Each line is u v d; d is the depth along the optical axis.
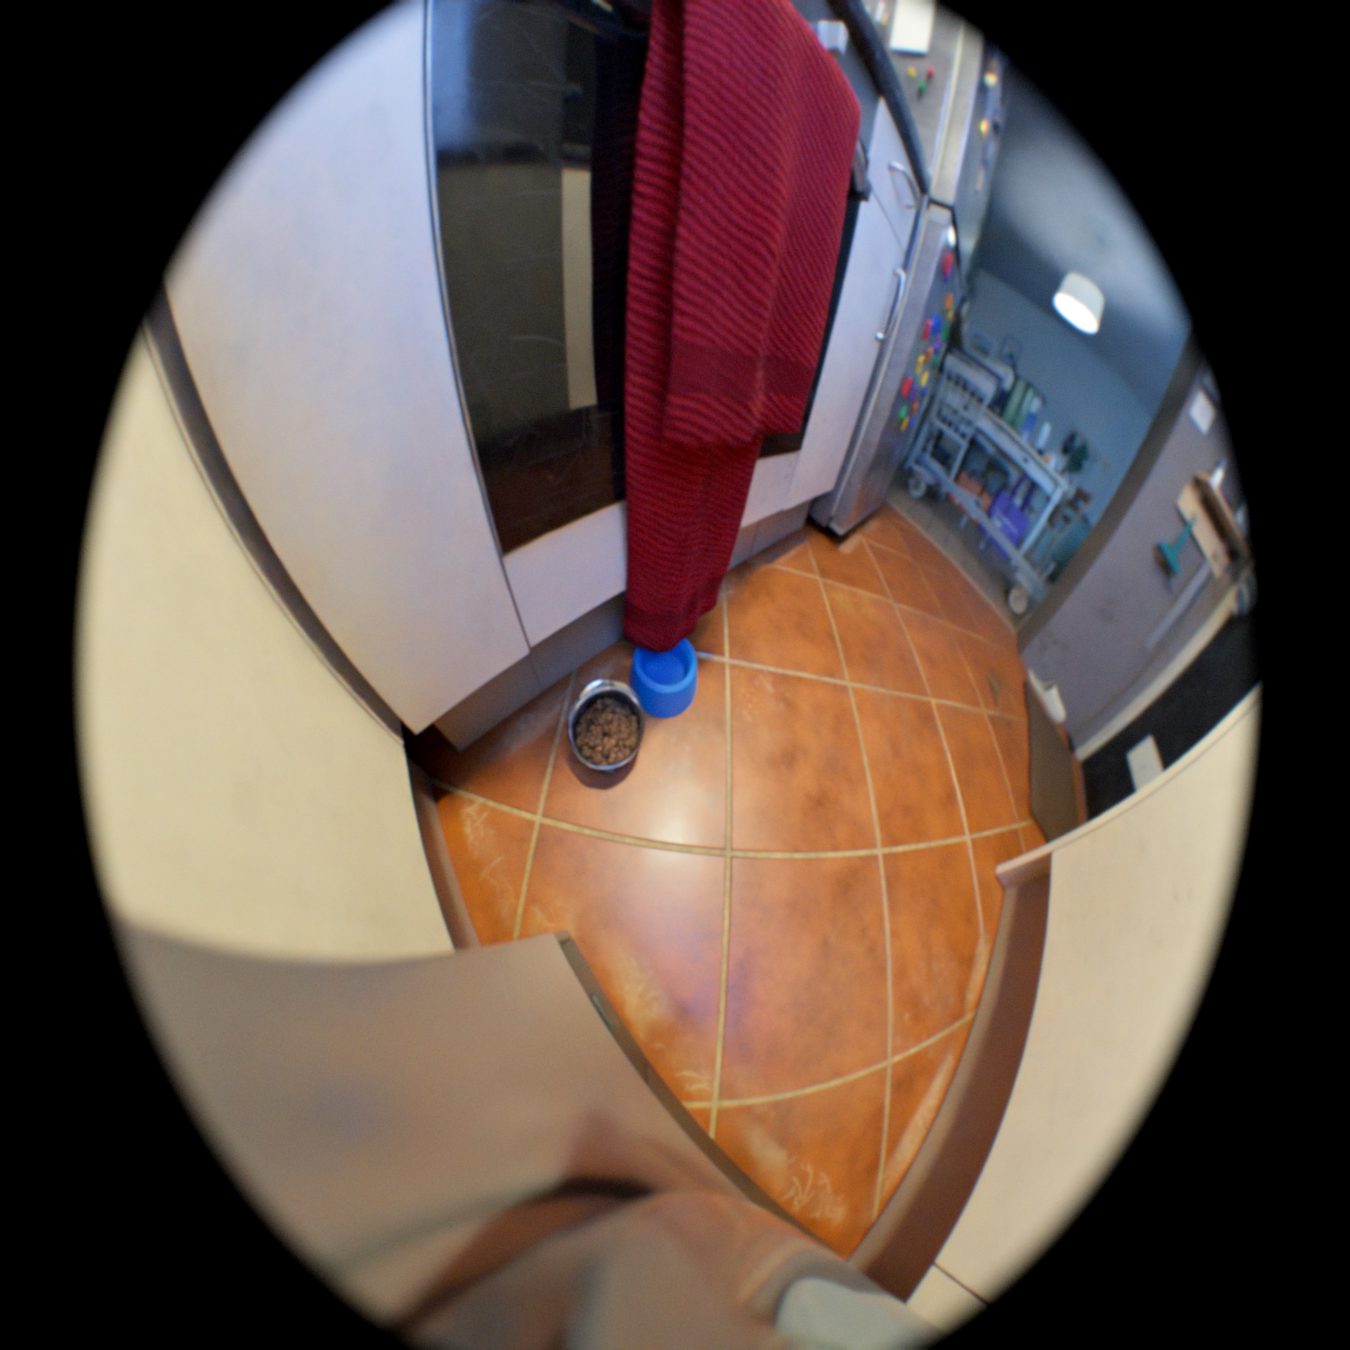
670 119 0.069
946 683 0.620
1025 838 0.389
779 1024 0.279
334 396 0.086
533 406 0.195
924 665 0.642
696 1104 0.224
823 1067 0.240
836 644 0.635
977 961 0.277
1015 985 0.186
